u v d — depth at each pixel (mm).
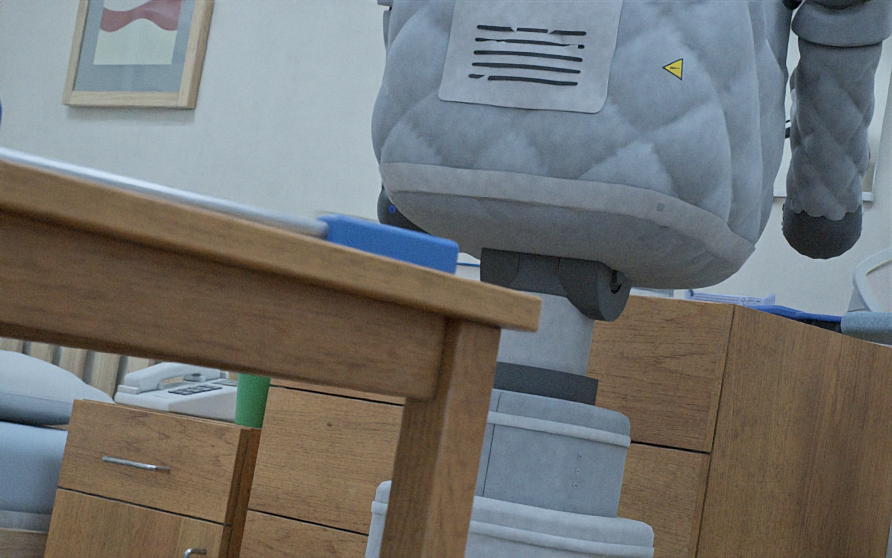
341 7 3835
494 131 2074
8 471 3522
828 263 3005
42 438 3591
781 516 2657
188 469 3246
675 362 2578
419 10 2153
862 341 2769
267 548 3031
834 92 2193
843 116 2208
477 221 2110
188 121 4090
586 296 2139
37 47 4491
